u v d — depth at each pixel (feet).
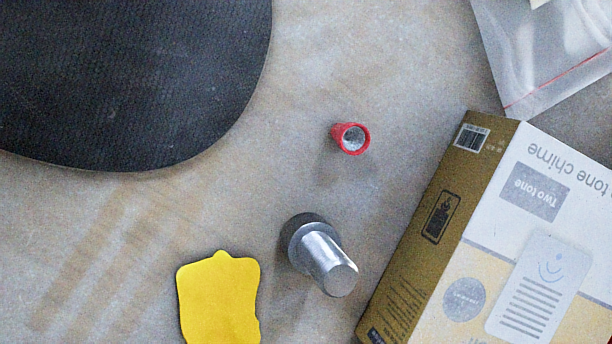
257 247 1.089
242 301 1.087
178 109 0.967
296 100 1.047
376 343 1.089
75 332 1.036
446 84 1.116
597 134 1.229
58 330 1.028
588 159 1.020
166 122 0.965
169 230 1.039
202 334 1.081
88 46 0.905
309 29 1.026
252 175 1.056
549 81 1.126
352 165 1.102
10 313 1.001
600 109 1.217
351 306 1.167
